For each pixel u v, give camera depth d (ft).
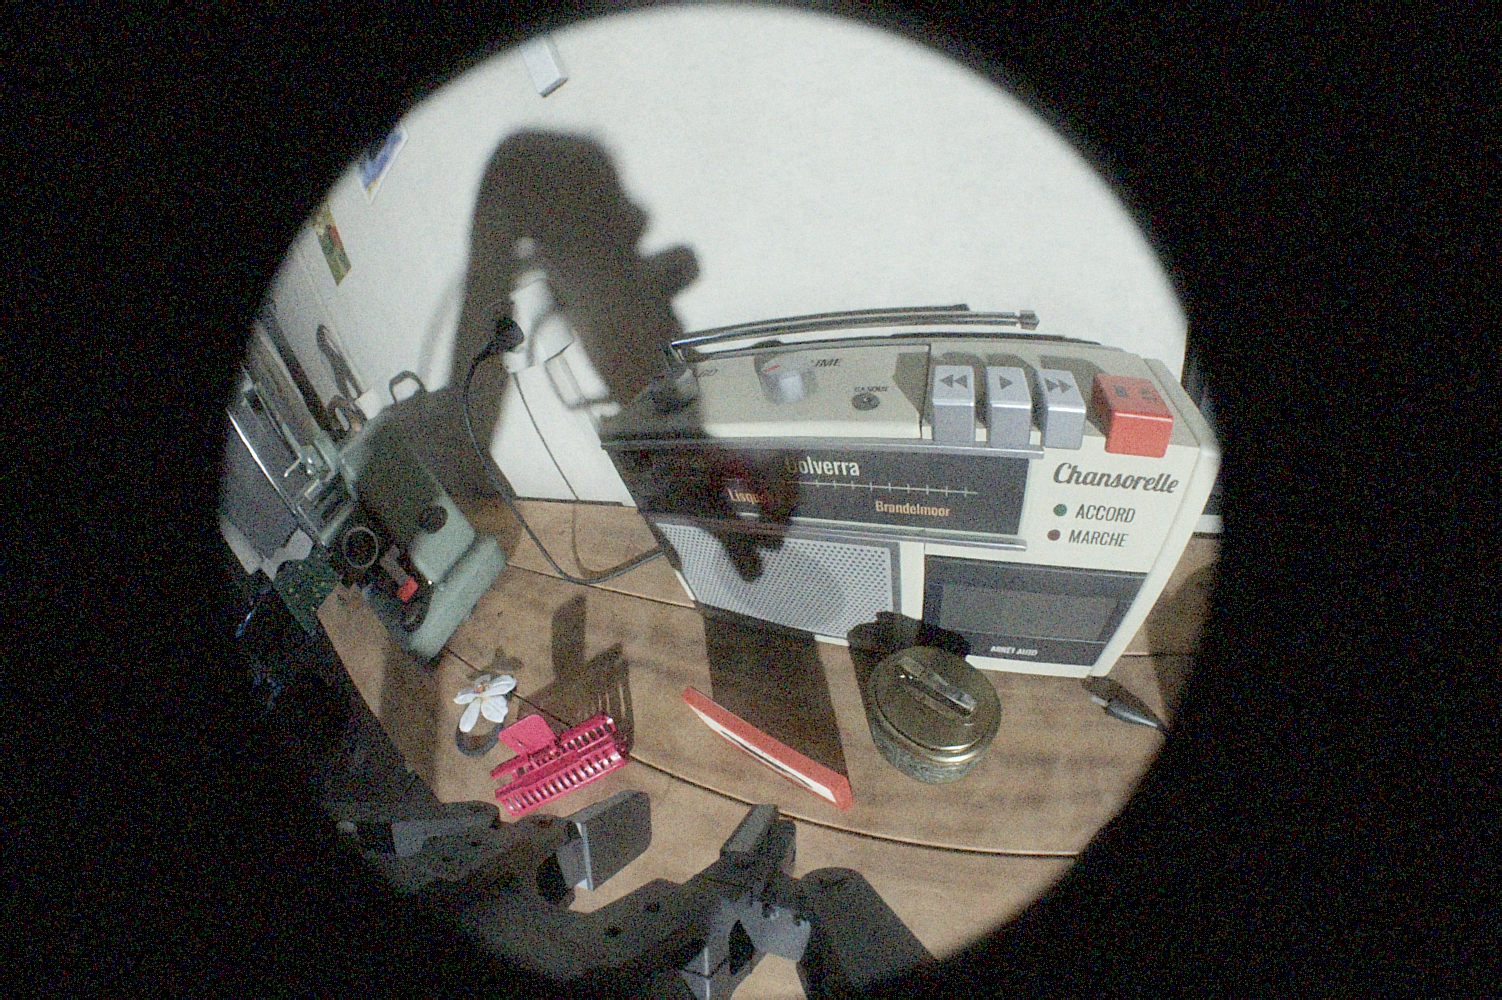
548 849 0.235
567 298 1.121
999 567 0.549
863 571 0.696
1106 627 0.505
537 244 1.016
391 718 1.140
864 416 0.531
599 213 0.893
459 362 1.535
